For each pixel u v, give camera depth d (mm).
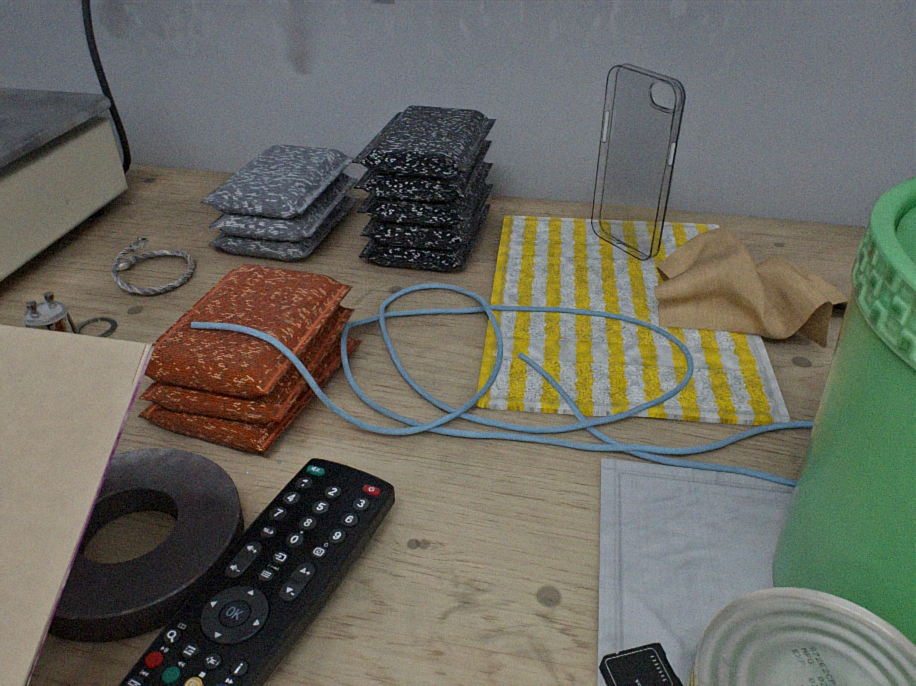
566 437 467
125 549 397
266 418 435
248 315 468
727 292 539
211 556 369
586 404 486
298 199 618
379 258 632
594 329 556
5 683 206
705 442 463
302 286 496
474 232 668
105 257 656
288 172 652
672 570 382
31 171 612
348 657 346
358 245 673
